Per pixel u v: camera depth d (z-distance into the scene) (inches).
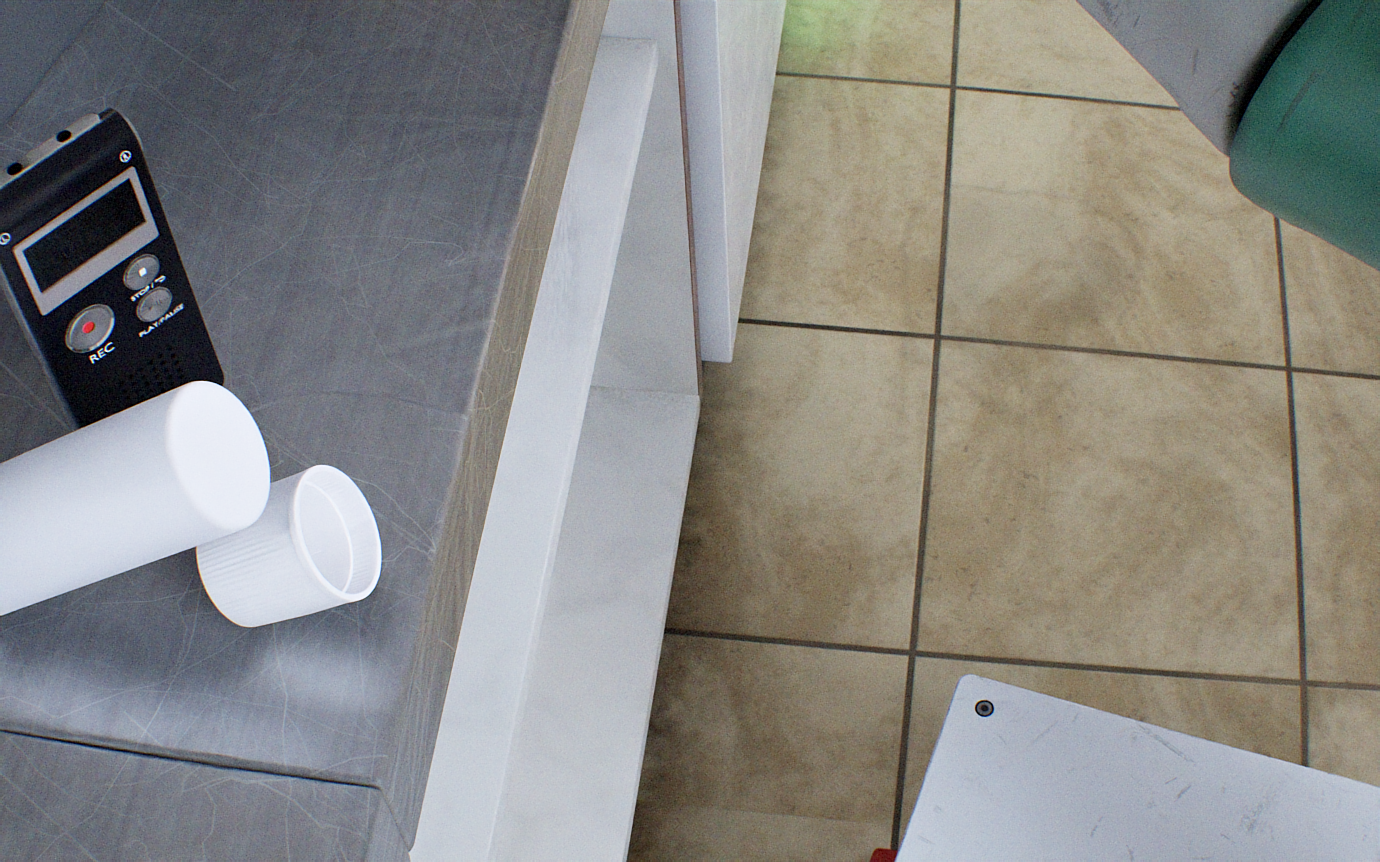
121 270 16.26
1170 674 55.50
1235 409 60.98
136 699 16.40
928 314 63.74
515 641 35.55
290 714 16.27
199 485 14.57
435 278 19.06
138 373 17.24
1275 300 63.56
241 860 15.47
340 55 21.06
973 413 61.32
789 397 61.98
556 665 51.38
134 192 15.81
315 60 21.04
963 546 58.44
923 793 40.95
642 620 52.08
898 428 61.10
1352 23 14.72
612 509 54.21
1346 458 59.66
